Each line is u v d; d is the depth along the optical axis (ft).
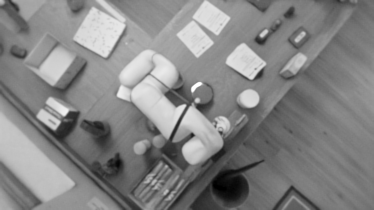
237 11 4.589
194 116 2.662
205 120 2.746
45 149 3.959
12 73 4.460
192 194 4.324
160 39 4.534
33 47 4.501
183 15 4.574
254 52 4.532
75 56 4.488
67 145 4.335
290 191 7.281
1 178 3.513
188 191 4.327
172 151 4.378
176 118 2.668
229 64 4.483
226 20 4.572
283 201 7.255
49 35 4.212
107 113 4.420
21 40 4.509
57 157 4.038
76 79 4.462
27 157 3.696
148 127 4.206
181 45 4.529
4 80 4.449
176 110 2.714
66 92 4.442
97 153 4.364
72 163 4.257
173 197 4.308
